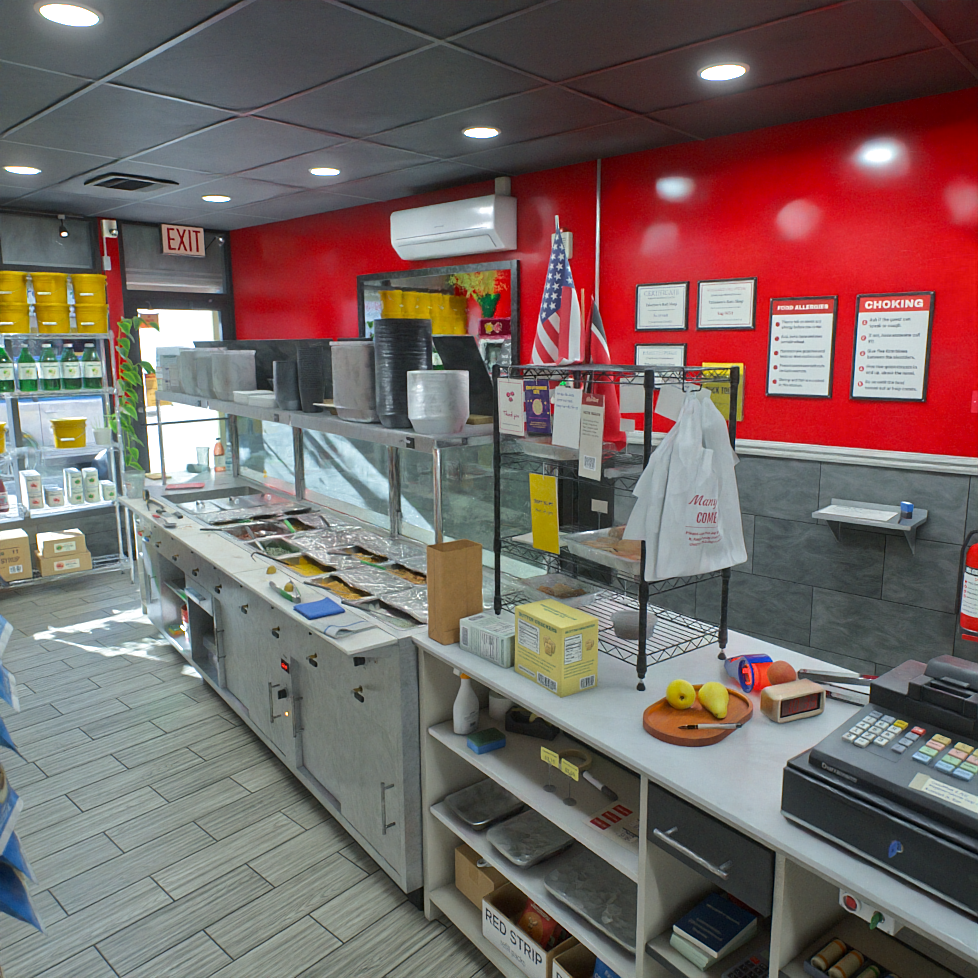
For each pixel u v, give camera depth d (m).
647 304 4.195
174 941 2.369
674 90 3.119
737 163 3.779
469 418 2.606
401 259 5.445
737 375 1.974
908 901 1.196
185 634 4.404
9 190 5.020
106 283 5.637
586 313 4.474
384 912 2.482
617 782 2.035
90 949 2.340
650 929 1.682
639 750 1.644
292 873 2.668
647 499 1.800
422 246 5.035
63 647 4.682
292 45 2.614
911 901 1.196
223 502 4.215
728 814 1.425
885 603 3.586
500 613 2.378
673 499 1.801
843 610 3.718
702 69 2.848
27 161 4.229
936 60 2.808
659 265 4.127
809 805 1.352
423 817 2.400
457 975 2.233
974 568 3.178
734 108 3.368
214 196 5.213
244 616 3.373
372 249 5.634
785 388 3.757
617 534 2.171
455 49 2.646
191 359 4.082
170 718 3.782
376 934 2.390
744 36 2.568
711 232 3.912
